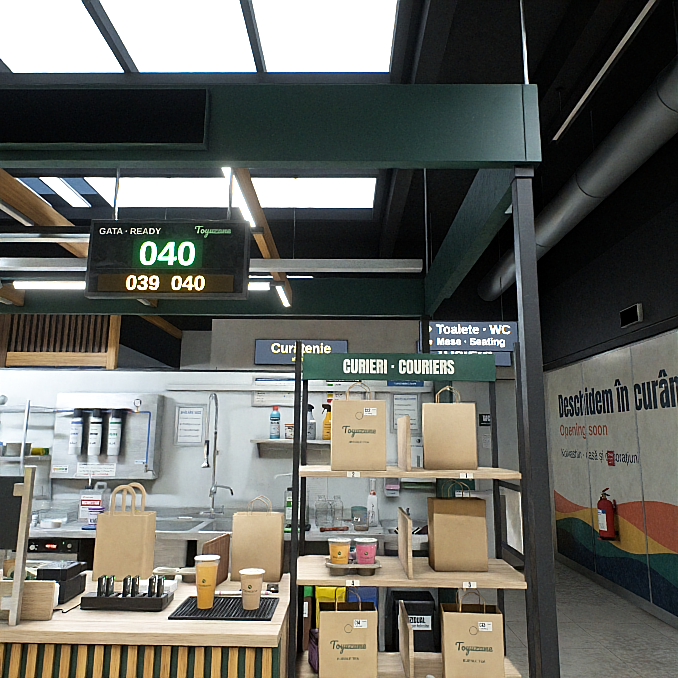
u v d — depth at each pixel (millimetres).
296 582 2105
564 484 6919
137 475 4283
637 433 5193
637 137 3736
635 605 5243
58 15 4026
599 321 6017
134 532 2466
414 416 4474
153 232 2075
